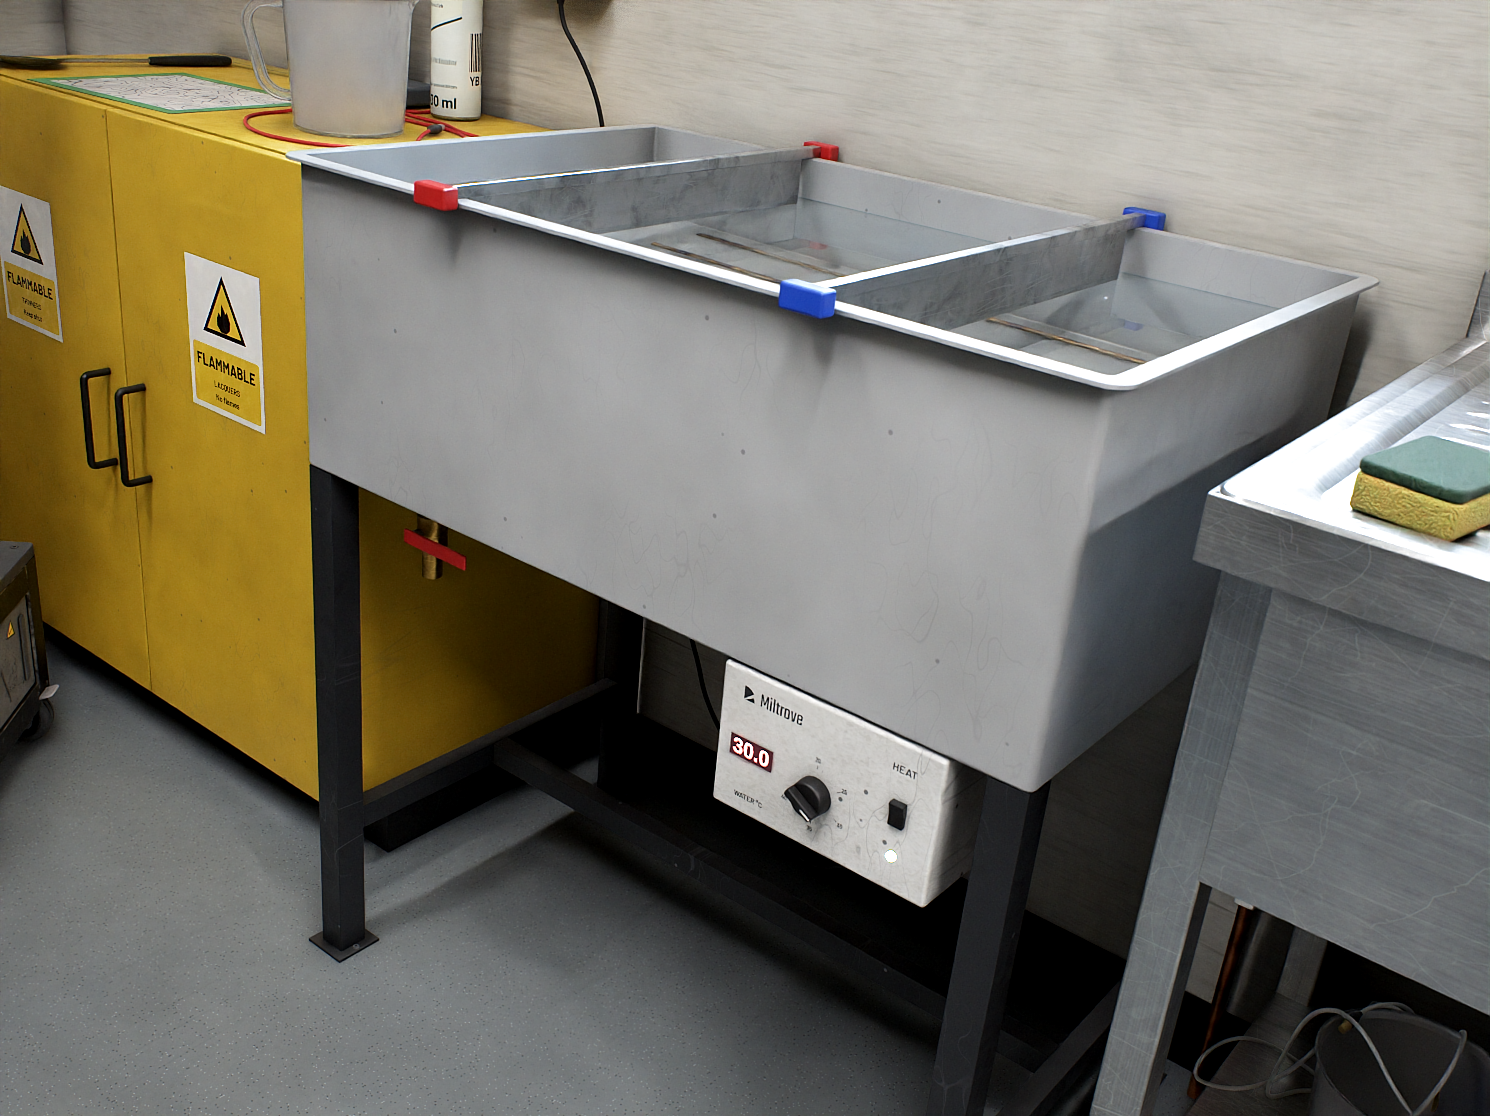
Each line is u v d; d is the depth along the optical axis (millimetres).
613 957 1824
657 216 1513
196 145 1710
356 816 1730
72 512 2144
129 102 1854
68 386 2053
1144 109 1467
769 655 1213
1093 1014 1522
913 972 1557
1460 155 1302
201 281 1777
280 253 1664
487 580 1953
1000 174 1583
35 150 1940
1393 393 1124
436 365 1380
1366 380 1403
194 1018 1665
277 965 1757
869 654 1146
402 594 1839
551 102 1962
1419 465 881
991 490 1038
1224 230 1449
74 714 2218
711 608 1240
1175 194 1470
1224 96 1415
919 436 1064
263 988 1719
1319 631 877
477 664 1990
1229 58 1403
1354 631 864
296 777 1946
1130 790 1684
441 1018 1700
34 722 2125
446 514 1430
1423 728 854
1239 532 886
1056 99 1522
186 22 2420
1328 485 934
